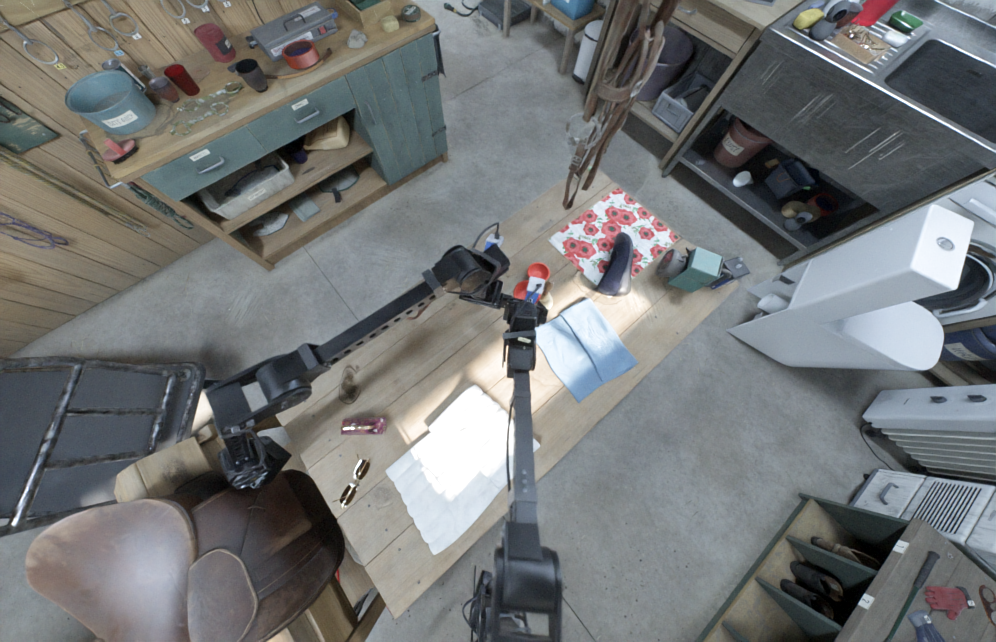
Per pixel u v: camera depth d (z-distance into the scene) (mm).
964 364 1669
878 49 1261
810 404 1675
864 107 1282
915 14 1368
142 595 612
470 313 1005
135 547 630
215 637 604
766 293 1835
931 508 1246
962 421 1253
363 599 1195
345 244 2013
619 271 975
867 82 1233
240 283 1919
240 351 1774
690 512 1505
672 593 1398
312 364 510
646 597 1393
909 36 1335
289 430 885
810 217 1708
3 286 1520
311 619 761
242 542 710
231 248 2003
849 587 1252
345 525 807
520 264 1065
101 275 1760
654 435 1622
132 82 1131
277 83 1284
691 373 1731
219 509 719
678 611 1376
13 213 1358
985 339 1463
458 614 1373
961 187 1225
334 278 1930
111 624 601
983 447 1273
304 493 941
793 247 2005
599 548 1455
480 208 2109
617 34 422
